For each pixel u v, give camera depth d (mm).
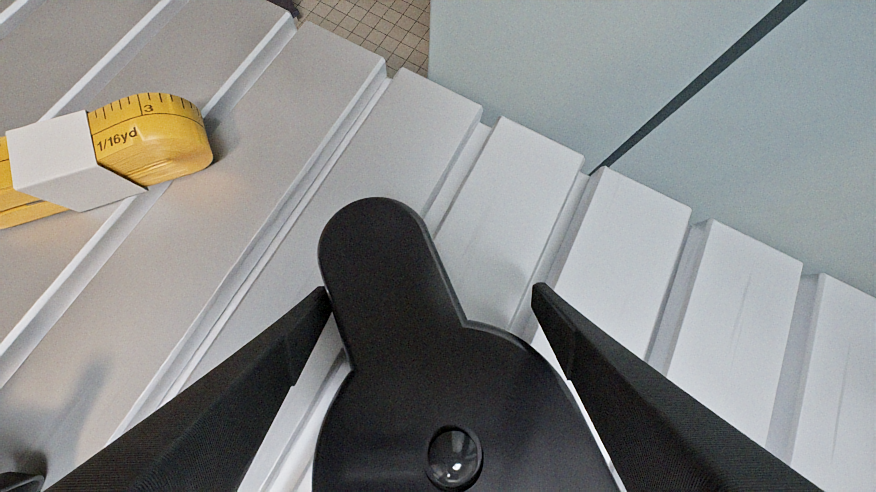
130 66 146
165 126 115
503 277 134
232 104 155
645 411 57
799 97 195
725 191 295
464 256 135
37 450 108
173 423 54
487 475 89
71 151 111
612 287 136
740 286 139
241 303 124
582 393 82
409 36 1061
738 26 164
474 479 90
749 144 238
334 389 130
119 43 149
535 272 147
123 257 126
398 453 90
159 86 145
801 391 131
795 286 141
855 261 351
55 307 125
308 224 134
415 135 147
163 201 132
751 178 271
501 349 99
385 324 100
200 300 124
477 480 88
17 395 112
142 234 128
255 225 132
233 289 132
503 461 90
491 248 136
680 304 138
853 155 224
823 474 123
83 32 149
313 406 118
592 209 144
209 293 124
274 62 152
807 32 162
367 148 144
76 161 111
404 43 1053
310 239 132
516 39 230
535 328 130
